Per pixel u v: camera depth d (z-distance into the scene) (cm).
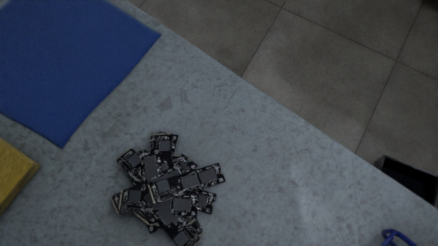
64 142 46.2
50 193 44.4
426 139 139.8
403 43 152.2
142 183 44.1
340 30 153.3
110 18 51.8
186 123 47.6
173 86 49.1
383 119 141.8
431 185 130.8
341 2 157.5
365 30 153.6
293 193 45.2
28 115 47.1
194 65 50.1
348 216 44.6
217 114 48.1
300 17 154.6
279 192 45.2
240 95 49.0
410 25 155.0
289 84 145.1
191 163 45.5
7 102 47.6
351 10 156.4
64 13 51.9
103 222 43.6
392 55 150.4
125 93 48.6
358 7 156.9
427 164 136.9
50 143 46.3
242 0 156.4
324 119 141.1
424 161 137.2
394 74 147.8
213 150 46.6
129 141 46.6
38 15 51.7
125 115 47.7
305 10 155.7
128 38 50.9
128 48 50.5
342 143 138.4
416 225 44.5
